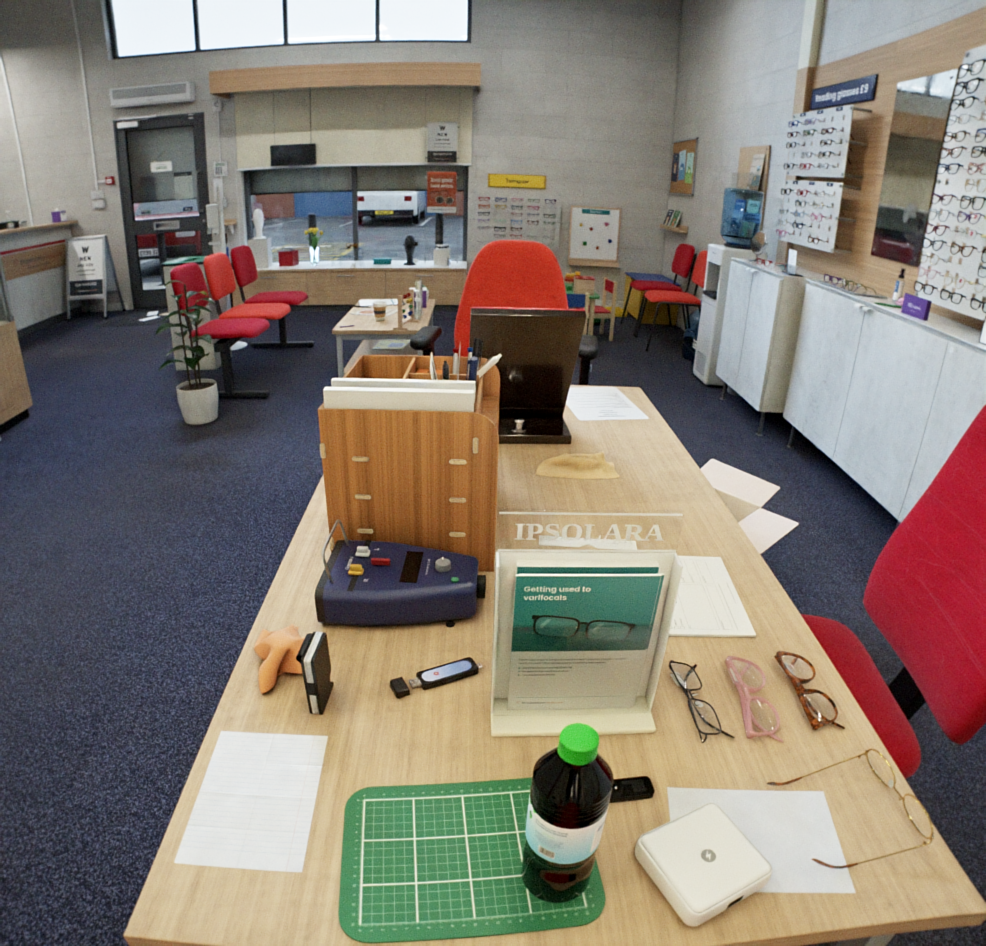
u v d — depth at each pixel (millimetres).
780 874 546
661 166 6350
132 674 1755
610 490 1295
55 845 1230
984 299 2196
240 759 666
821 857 559
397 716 742
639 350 5330
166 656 1839
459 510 977
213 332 3720
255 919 500
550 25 5701
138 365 4715
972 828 1304
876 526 2686
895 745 1003
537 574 651
